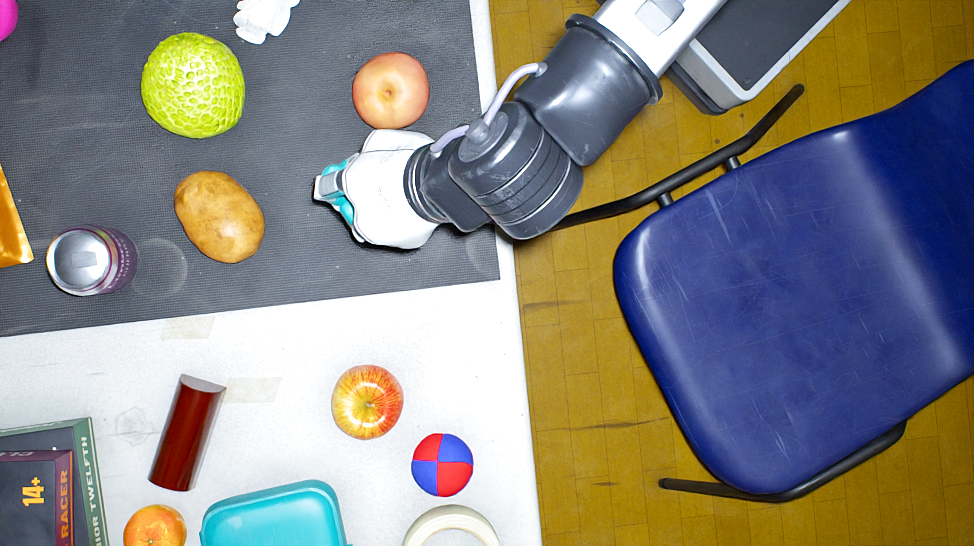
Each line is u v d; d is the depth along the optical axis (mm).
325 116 1174
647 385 1959
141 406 1164
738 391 1504
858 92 1986
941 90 1330
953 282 1497
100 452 1161
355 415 1119
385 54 1121
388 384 1125
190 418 1129
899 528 1997
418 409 1187
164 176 1161
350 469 1182
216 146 1165
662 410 1961
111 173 1157
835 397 1519
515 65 1937
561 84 731
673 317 1494
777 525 1979
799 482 1504
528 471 1197
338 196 881
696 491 1814
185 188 1115
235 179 1167
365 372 1127
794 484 1502
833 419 1516
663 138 1959
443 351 1189
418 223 837
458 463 1131
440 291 1188
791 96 1850
